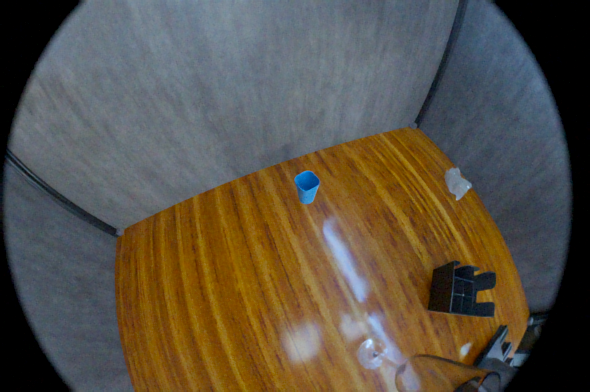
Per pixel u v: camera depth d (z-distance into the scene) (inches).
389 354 11.35
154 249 19.33
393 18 9.90
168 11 5.50
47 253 6.29
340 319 14.24
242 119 16.90
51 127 4.98
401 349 11.34
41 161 5.55
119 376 7.68
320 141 24.48
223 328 14.35
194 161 18.64
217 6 6.83
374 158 24.55
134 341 12.27
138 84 8.87
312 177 19.38
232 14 7.82
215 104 14.19
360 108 21.25
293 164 24.86
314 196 20.23
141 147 13.60
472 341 8.77
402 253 16.89
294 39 11.26
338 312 14.64
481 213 17.49
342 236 18.80
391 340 12.15
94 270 13.41
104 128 9.56
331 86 16.95
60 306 5.58
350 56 13.98
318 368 11.72
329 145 25.97
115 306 14.44
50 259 6.52
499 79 7.84
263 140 20.52
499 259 12.94
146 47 6.89
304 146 24.19
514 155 10.15
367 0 8.22
